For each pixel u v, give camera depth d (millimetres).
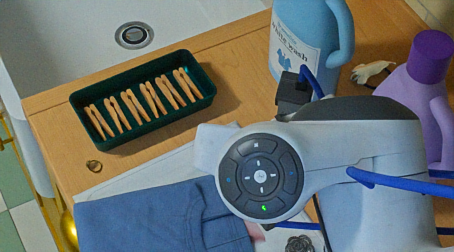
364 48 1298
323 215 679
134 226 1077
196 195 1111
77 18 1695
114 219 1085
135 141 1180
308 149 627
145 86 1227
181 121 1203
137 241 1065
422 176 658
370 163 640
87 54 1631
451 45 920
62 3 1723
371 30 1324
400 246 639
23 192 2186
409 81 959
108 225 1079
